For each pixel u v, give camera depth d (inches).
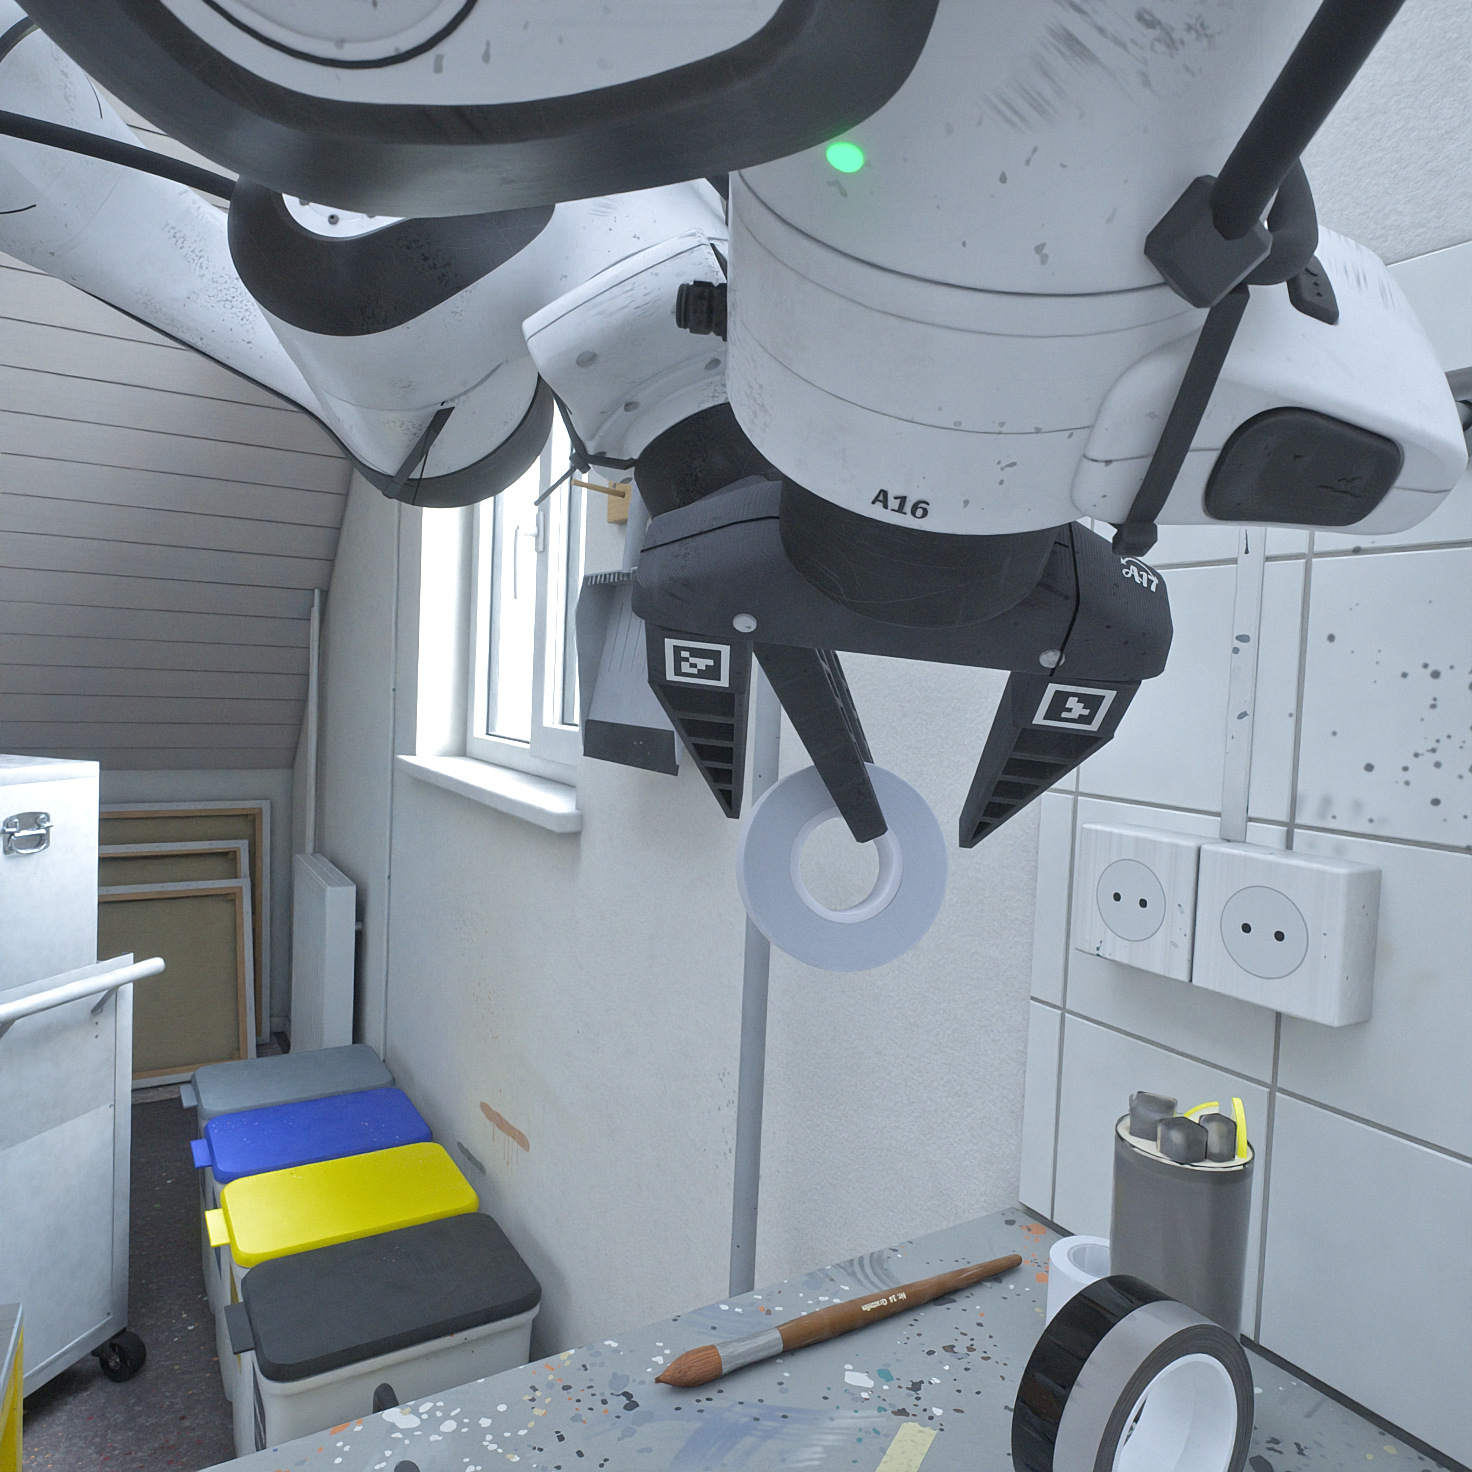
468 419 16.62
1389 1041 21.63
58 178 16.87
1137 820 26.88
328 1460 19.40
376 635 99.32
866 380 6.47
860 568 8.40
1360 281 7.58
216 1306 74.82
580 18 4.16
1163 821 26.23
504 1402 21.13
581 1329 56.86
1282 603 23.67
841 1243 37.48
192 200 18.39
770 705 36.18
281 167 4.86
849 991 37.25
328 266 13.44
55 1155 66.83
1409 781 21.35
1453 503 20.72
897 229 5.71
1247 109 5.41
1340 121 22.88
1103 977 27.72
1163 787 26.24
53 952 66.25
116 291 18.00
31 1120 65.05
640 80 4.36
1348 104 22.74
